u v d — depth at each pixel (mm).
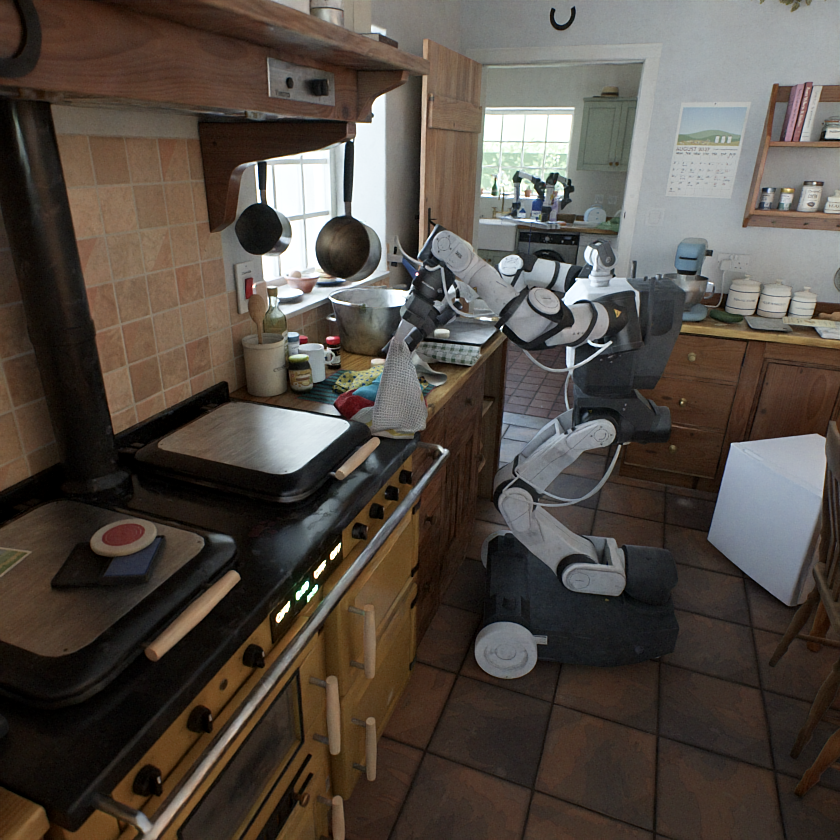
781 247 3039
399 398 1590
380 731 1655
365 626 1292
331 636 1299
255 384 1819
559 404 4251
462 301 3568
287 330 2117
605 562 2167
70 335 1152
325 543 1190
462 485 2372
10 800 695
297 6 949
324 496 1315
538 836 1563
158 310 1544
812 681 2042
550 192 6019
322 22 967
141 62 818
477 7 3130
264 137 1514
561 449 1901
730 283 3177
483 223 6472
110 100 982
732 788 1691
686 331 2868
